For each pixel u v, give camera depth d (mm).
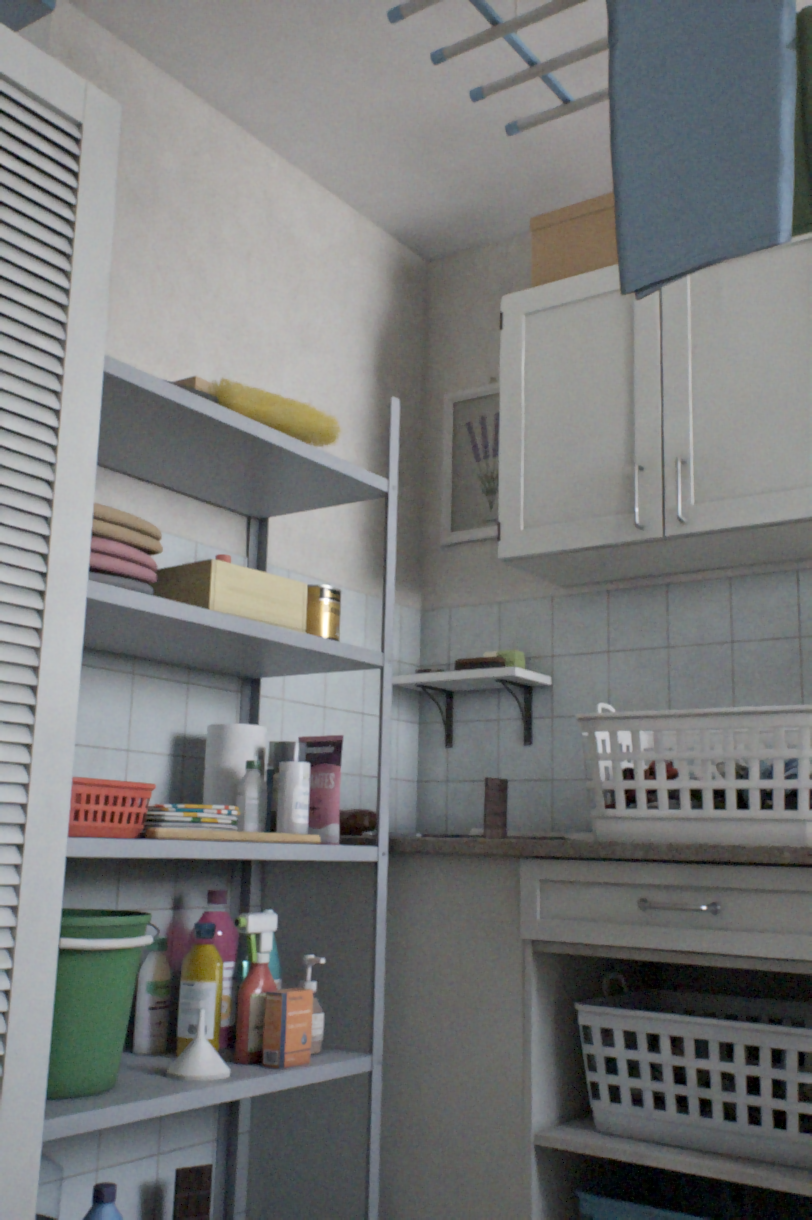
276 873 2635
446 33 2506
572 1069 2337
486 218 3219
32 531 1807
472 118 2788
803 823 2117
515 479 2775
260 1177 2521
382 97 2720
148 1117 1852
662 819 2250
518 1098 2222
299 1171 2468
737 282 2550
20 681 1635
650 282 1685
